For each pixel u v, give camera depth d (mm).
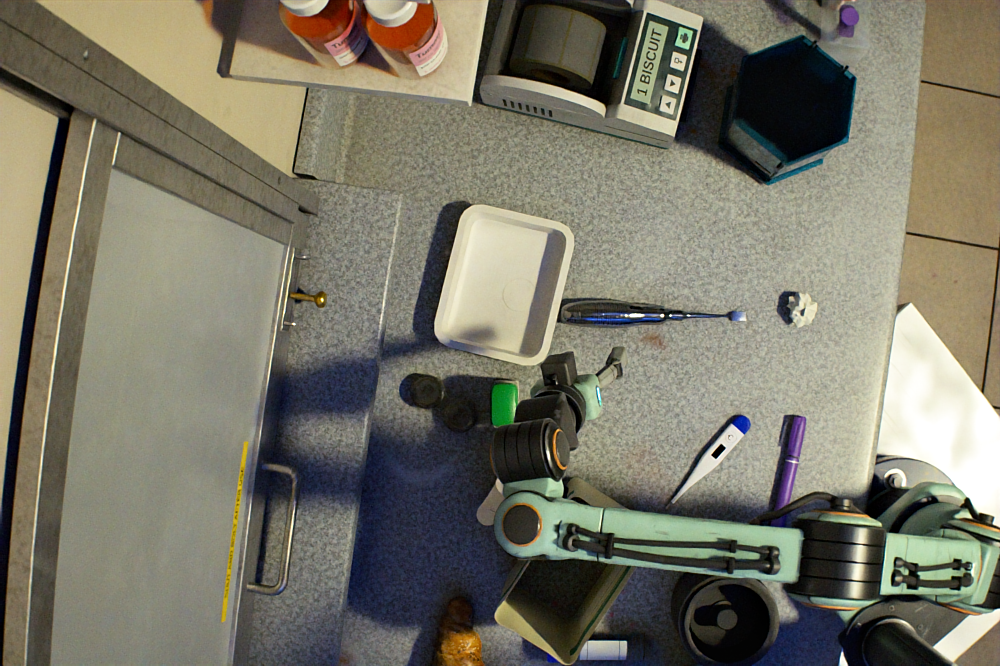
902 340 1273
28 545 580
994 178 2037
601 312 1143
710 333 1166
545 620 1093
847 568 735
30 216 580
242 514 1024
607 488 1166
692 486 1161
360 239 1091
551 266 1175
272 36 826
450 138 1189
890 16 1166
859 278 1159
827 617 1148
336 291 1091
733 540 761
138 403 731
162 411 779
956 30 2051
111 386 681
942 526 981
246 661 1078
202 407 869
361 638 1175
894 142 1162
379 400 1183
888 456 1251
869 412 1153
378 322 1087
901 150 1161
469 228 1171
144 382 737
